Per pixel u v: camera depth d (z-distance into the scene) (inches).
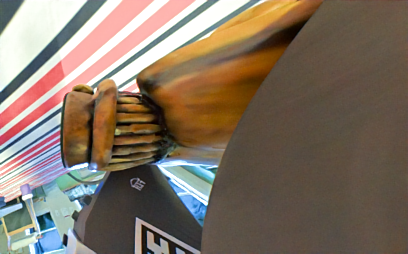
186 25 4.30
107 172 2.36
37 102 4.61
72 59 3.64
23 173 12.51
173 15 3.85
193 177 96.39
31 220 65.86
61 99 4.93
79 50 3.50
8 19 2.49
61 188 119.81
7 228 71.11
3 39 2.70
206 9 4.15
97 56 3.88
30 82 3.78
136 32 3.76
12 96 3.99
